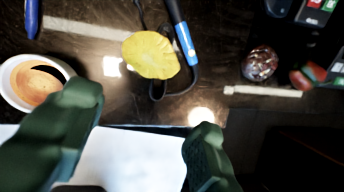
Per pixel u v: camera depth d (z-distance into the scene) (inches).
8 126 12.41
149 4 8.75
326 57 19.19
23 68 6.86
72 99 2.75
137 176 16.63
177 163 17.41
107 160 15.24
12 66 6.55
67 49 8.46
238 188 3.13
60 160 2.13
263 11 16.21
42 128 2.27
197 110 11.49
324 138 55.88
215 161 3.38
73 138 2.28
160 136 15.88
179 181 18.24
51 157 2.02
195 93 11.04
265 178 61.65
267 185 60.69
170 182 17.95
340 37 18.89
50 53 8.35
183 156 4.36
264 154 62.98
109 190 16.29
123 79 9.58
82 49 8.62
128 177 16.39
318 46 19.14
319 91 21.38
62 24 8.11
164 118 11.03
